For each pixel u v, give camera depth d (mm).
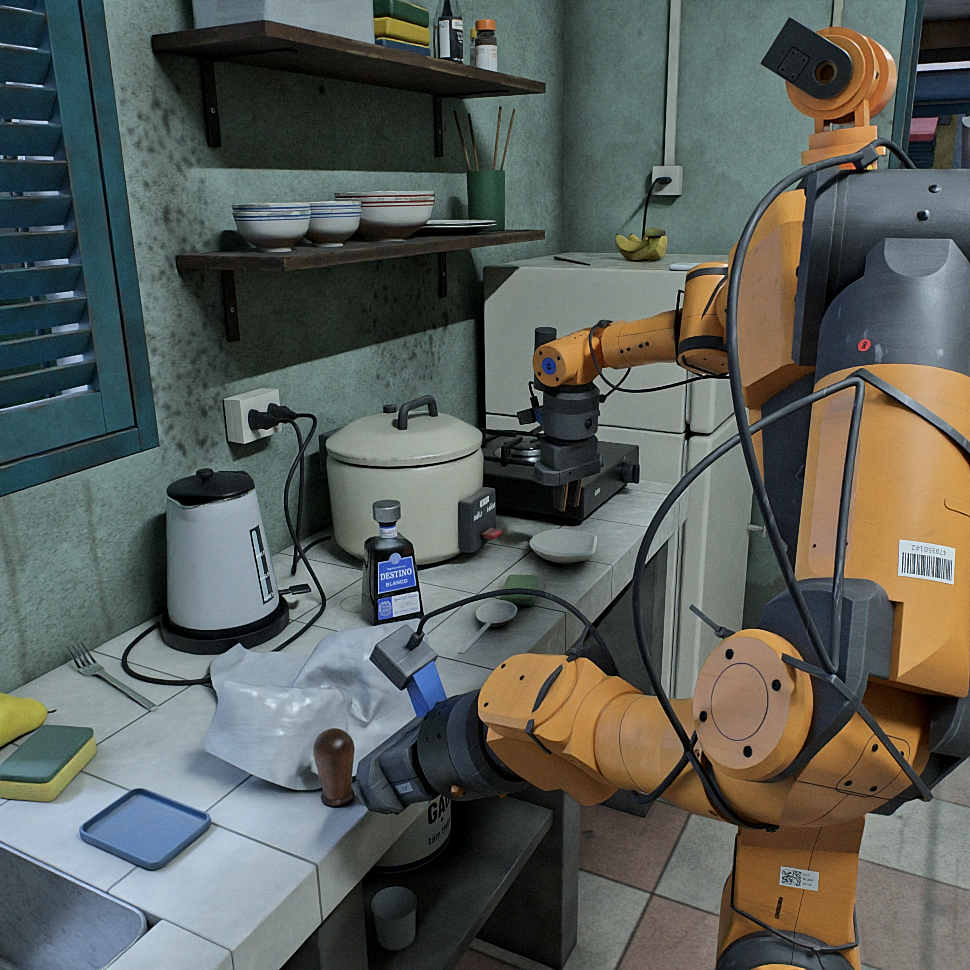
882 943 1755
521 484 1713
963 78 12590
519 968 1716
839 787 473
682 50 2242
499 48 2075
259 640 1268
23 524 1151
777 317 651
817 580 470
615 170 2403
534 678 668
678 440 1948
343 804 931
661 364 1918
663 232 2008
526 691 663
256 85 1412
